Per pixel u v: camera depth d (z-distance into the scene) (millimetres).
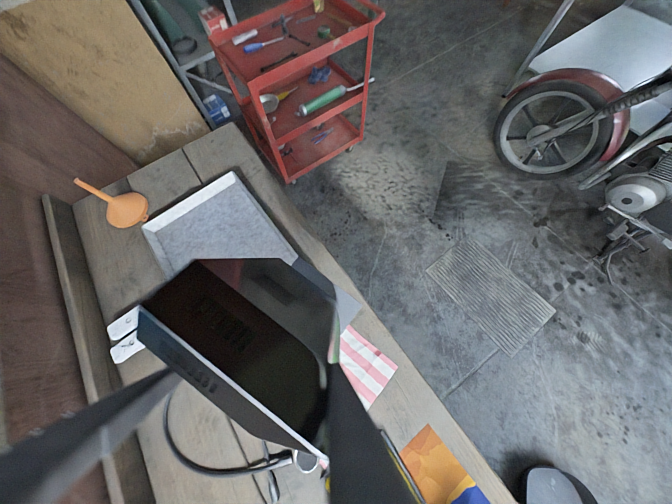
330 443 88
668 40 1664
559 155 1321
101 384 446
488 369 1177
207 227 608
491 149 1678
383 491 69
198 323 116
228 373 110
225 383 110
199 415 456
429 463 409
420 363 1204
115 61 1029
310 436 107
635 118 1422
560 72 1113
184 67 1342
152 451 438
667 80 930
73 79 997
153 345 124
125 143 1293
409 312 1300
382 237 1474
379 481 72
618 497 978
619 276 1307
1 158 581
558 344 1201
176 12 1550
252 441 435
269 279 190
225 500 406
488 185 1568
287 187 1655
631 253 1349
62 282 511
